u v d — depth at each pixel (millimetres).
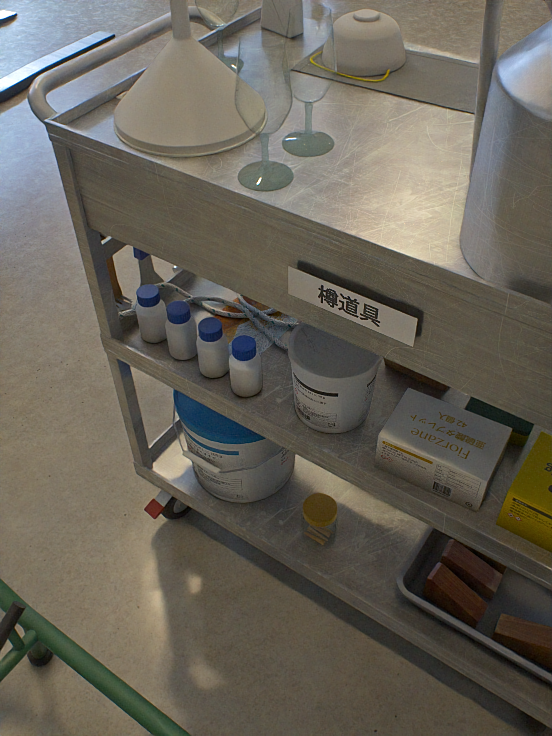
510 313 685
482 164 663
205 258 920
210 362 1134
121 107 932
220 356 1130
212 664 1335
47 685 1313
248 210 808
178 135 883
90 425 1745
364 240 736
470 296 700
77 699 1295
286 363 1183
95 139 891
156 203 910
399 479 1017
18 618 1093
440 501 991
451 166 863
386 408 1111
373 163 871
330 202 813
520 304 672
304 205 810
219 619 1396
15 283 2135
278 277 860
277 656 1343
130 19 3590
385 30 1015
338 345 1024
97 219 1009
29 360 1906
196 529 1537
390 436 980
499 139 624
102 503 1587
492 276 697
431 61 1067
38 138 2752
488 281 684
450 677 1311
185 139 883
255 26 1181
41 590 1445
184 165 875
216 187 816
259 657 1343
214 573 1464
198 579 1456
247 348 1072
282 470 1384
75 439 1715
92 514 1568
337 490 1425
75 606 1420
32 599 1431
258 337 1227
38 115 1012
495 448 963
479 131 706
